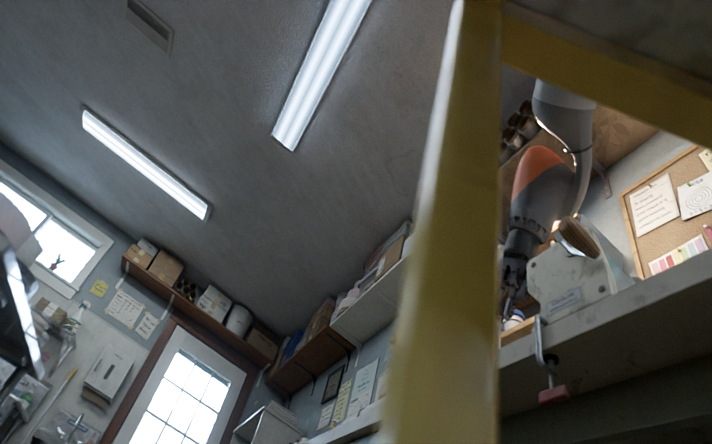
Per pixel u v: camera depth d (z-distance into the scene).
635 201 1.395
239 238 3.494
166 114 2.879
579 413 0.599
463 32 0.241
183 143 3.002
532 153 0.977
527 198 0.940
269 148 2.745
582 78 0.279
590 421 0.579
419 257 0.143
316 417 3.220
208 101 2.674
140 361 3.688
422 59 2.035
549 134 1.592
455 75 0.211
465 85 0.208
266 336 4.159
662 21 0.269
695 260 0.447
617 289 0.604
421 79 2.099
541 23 0.277
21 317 1.424
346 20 1.990
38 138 3.597
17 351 1.704
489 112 0.198
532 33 0.273
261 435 3.046
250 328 4.379
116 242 4.016
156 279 3.815
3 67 3.167
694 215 1.179
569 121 0.858
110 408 3.423
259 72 2.405
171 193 3.339
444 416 0.109
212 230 3.557
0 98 3.426
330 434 1.113
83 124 3.177
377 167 2.538
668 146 1.390
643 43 0.280
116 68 2.772
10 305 1.361
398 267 2.404
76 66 2.890
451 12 1.860
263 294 3.922
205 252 3.814
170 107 2.824
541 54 0.279
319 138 2.552
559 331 0.570
